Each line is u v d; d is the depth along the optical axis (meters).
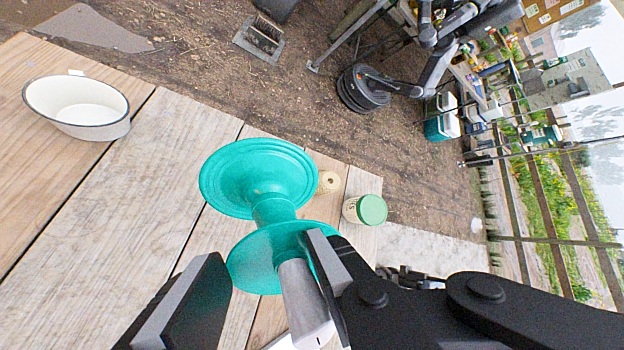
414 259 2.024
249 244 0.077
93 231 0.285
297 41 1.806
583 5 2.957
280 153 0.178
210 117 0.416
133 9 1.106
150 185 0.333
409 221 2.142
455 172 3.196
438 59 1.427
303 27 1.899
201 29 1.307
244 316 0.366
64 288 0.259
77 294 0.263
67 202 0.278
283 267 0.078
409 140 2.571
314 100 1.752
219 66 1.317
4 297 0.233
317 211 0.514
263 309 0.387
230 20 1.451
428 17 1.210
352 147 1.895
